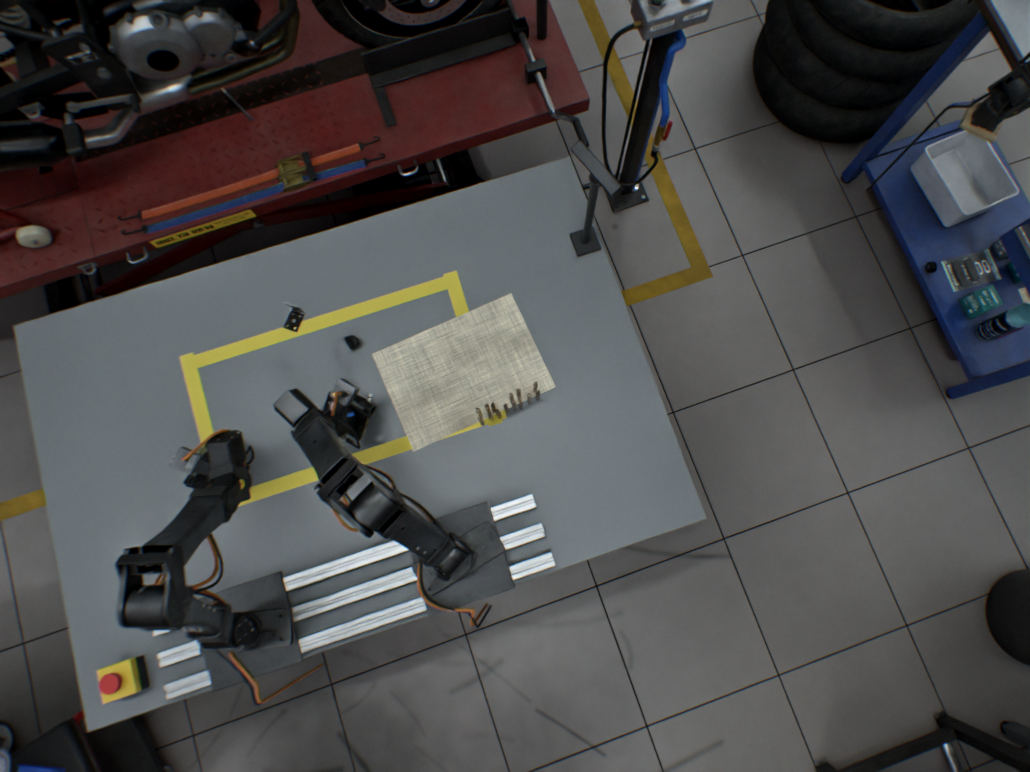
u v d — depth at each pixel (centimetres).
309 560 149.8
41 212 198.2
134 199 198.9
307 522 151.4
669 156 256.4
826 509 229.6
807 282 246.1
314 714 216.8
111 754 206.0
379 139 201.6
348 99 205.5
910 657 219.9
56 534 151.0
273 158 201.6
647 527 151.1
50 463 154.2
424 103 205.2
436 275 163.3
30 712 217.0
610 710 216.9
